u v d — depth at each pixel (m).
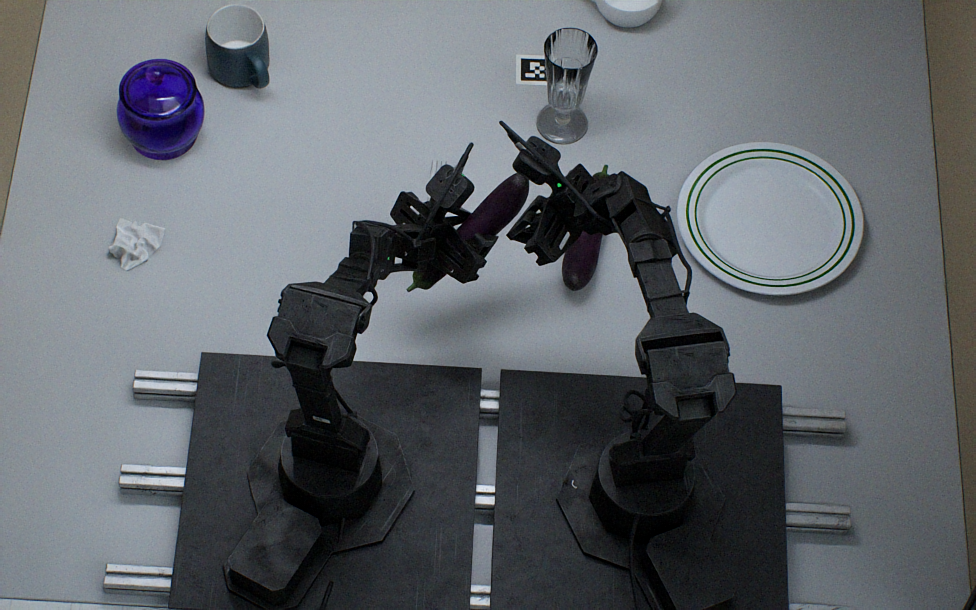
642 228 2.667
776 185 3.226
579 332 3.090
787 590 2.848
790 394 3.046
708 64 3.352
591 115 3.293
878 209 3.217
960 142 3.113
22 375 3.027
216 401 2.972
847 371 3.069
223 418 2.959
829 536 2.932
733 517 2.902
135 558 2.885
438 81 3.319
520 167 2.761
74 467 2.953
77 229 3.157
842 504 2.958
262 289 3.113
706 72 3.343
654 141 3.271
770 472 2.939
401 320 3.092
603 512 2.858
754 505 2.912
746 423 2.978
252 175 3.217
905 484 2.977
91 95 3.286
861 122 3.301
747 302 3.125
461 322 3.093
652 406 2.509
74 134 3.247
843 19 3.407
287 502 2.866
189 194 3.196
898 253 3.177
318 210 3.187
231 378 2.992
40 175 3.206
